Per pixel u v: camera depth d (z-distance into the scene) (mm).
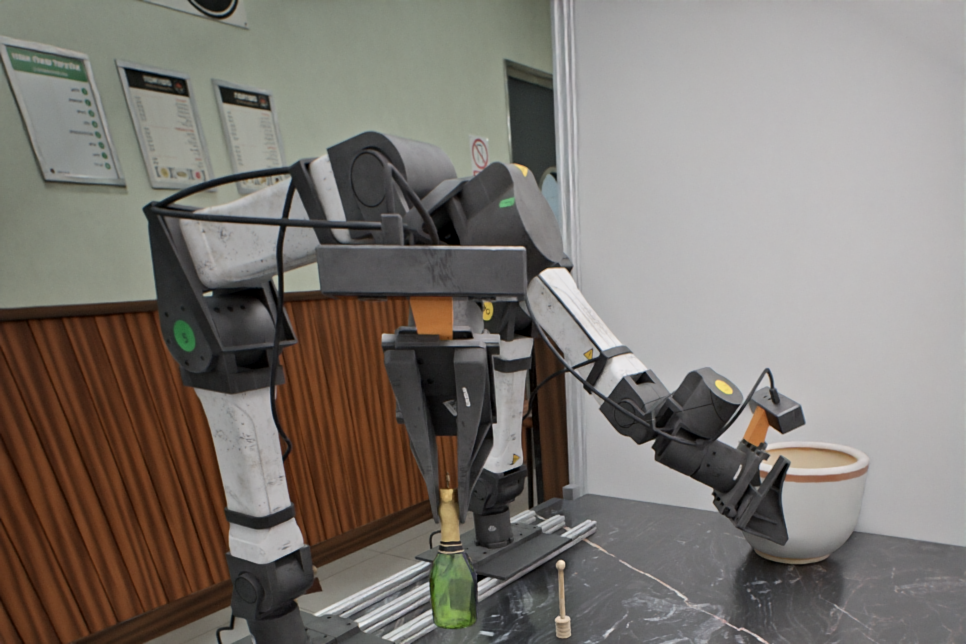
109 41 1989
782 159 1017
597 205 1200
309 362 2782
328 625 885
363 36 2658
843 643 849
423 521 3566
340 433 2994
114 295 2151
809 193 1016
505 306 862
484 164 3352
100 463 2219
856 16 901
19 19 1815
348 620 895
